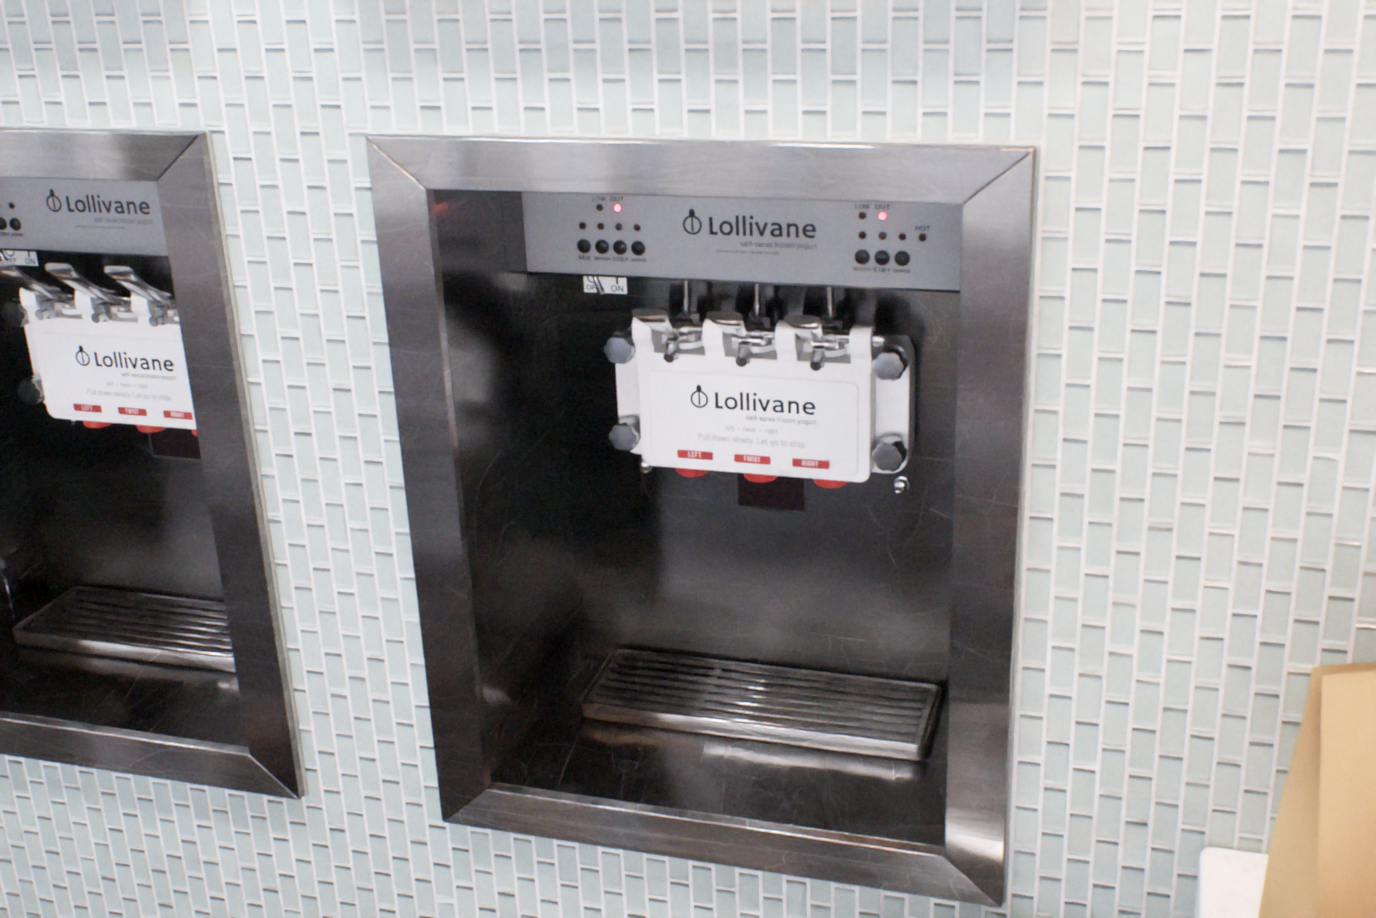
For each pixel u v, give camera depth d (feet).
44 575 7.081
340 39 4.725
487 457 5.353
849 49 4.295
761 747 5.736
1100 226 4.272
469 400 5.180
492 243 5.261
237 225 5.067
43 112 5.128
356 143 4.836
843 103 4.353
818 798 5.424
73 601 7.005
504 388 5.447
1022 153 4.212
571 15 4.489
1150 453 4.461
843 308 5.537
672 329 5.307
